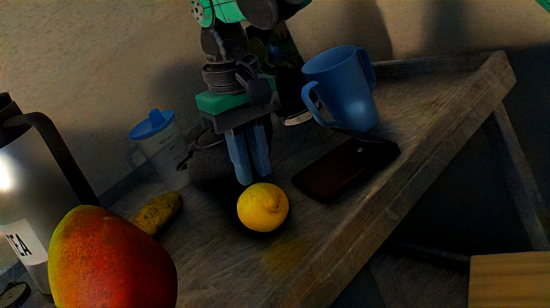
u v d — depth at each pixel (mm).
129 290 457
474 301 502
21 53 895
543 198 948
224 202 697
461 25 902
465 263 883
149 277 471
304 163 690
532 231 716
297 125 807
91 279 463
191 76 1065
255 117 555
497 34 864
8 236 655
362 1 1027
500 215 1034
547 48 817
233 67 534
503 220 1034
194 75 1069
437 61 734
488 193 1029
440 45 950
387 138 649
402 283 930
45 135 610
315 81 680
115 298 454
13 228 641
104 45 975
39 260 647
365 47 1076
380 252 1025
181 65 1056
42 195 638
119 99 979
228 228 634
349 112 681
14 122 628
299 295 465
